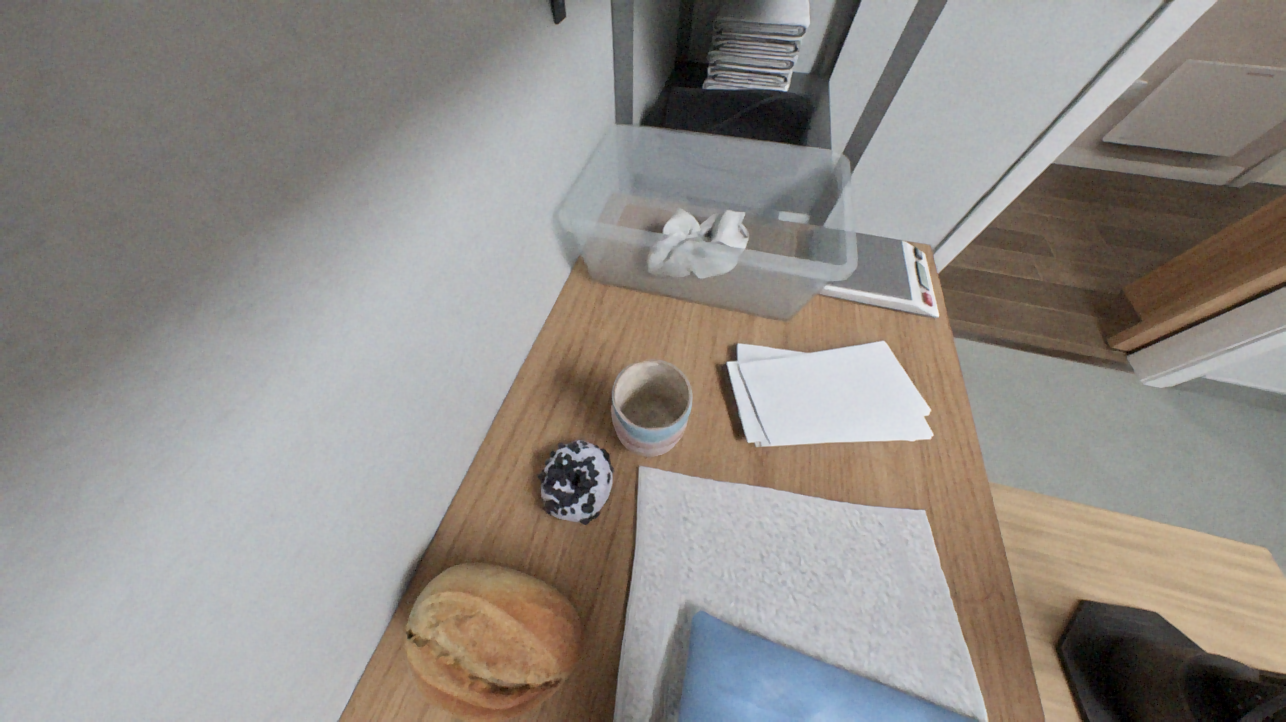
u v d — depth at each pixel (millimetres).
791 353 470
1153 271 1598
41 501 126
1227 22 1672
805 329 505
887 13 811
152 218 136
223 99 147
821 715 270
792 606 331
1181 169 2131
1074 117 852
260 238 170
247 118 155
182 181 141
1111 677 436
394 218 238
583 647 301
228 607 195
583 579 348
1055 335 1564
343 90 190
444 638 264
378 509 287
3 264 109
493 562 357
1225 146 1975
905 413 419
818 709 272
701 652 296
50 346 120
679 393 378
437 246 282
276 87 162
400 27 212
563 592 343
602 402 449
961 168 1017
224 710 205
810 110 624
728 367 454
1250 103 1822
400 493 308
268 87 160
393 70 214
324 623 261
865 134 528
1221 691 379
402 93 223
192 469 165
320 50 175
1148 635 463
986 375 1462
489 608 273
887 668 307
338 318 217
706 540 361
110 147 123
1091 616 475
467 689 251
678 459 409
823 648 314
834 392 432
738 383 442
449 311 314
